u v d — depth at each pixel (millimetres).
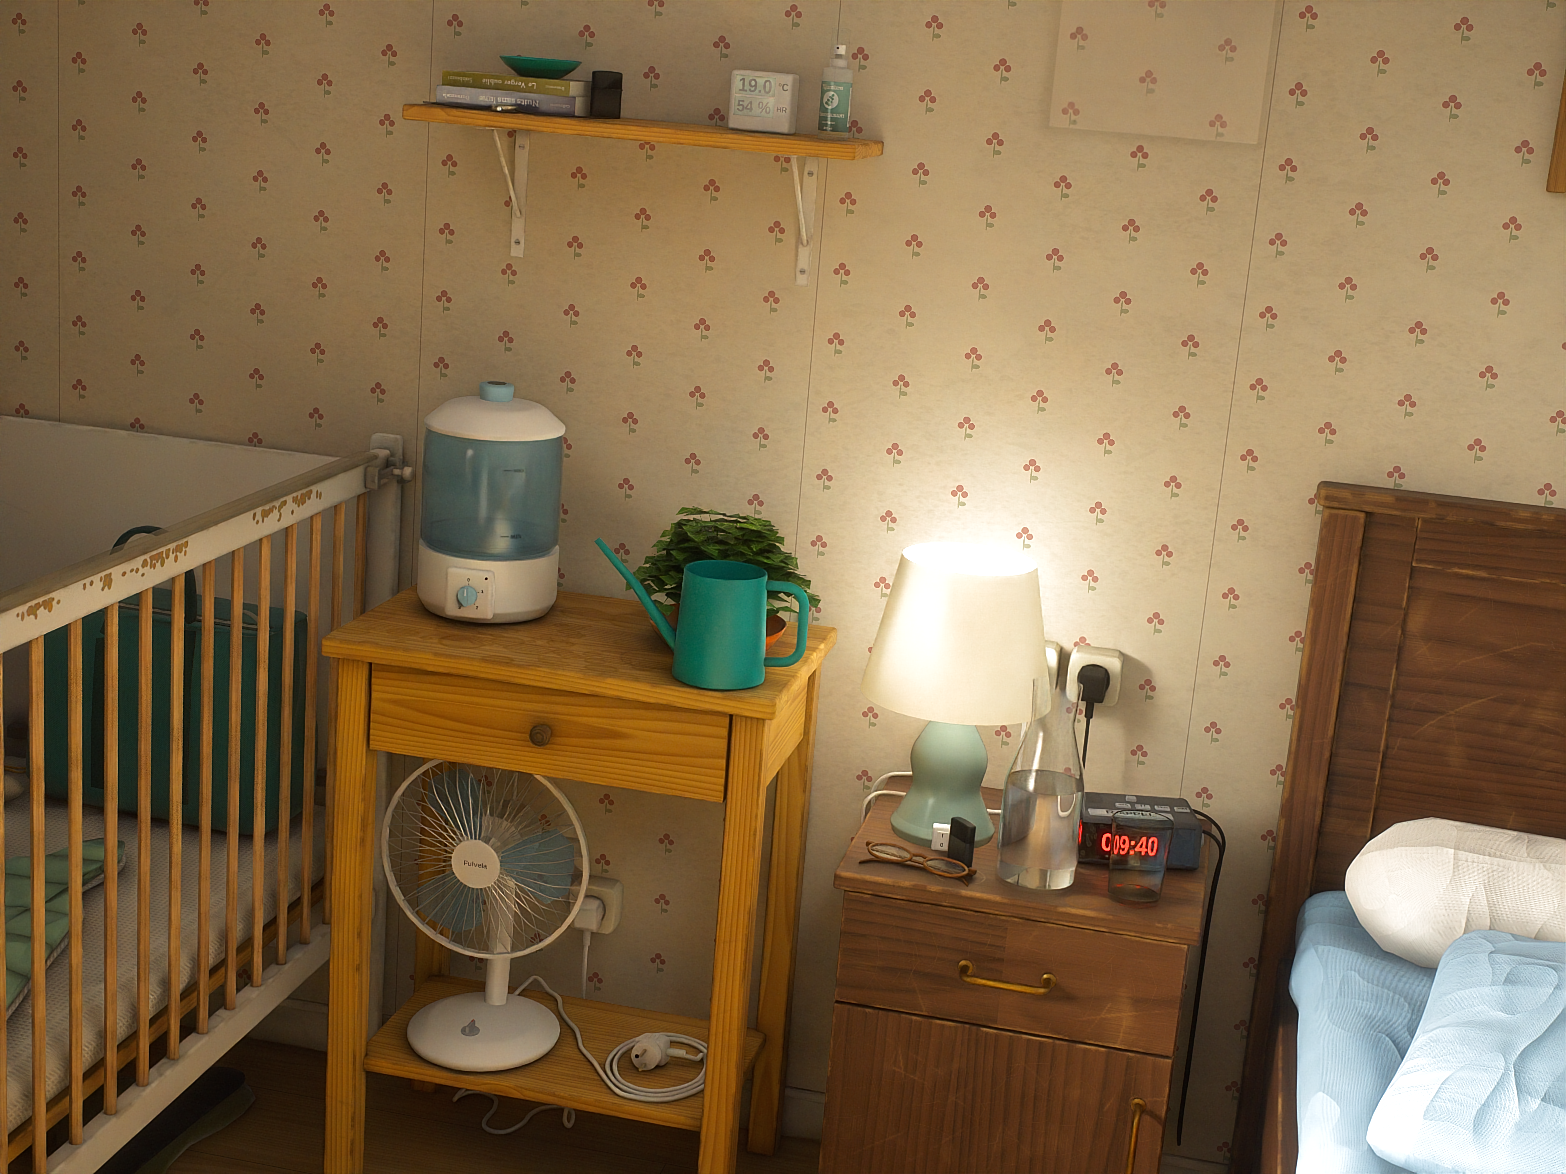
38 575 3057
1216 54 2584
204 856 2517
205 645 2454
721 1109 2632
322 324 2913
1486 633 2624
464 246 2845
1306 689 2666
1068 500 2743
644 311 2810
